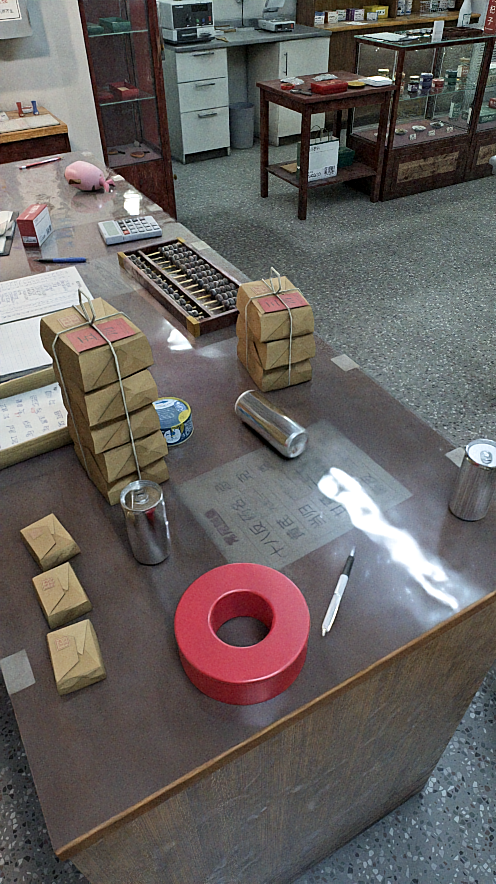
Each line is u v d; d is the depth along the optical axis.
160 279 1.329
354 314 3.144
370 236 3.884
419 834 1.378
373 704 0.795
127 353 0.724
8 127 2.718
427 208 4.233
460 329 3.019
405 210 4.209
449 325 3.049
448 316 3.116
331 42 5.191
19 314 1.246
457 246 3.754
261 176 4.342
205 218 4.152
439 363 2.799
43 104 3.056
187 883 0.868
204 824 0.739
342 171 4.195
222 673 0.611
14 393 1.050
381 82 3.775
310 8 5.113
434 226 3.993
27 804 1.438
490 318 3.096
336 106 3.724
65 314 0.761
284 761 0.748
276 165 4.314
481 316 3.112
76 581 0.738
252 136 5.350
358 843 1.367
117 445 0.796
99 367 0.711
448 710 1.054
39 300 1.289
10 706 1.619
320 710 0.700
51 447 0.945
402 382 2.692
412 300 3.247
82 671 0.650
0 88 2.921
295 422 0.915
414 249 3.728
